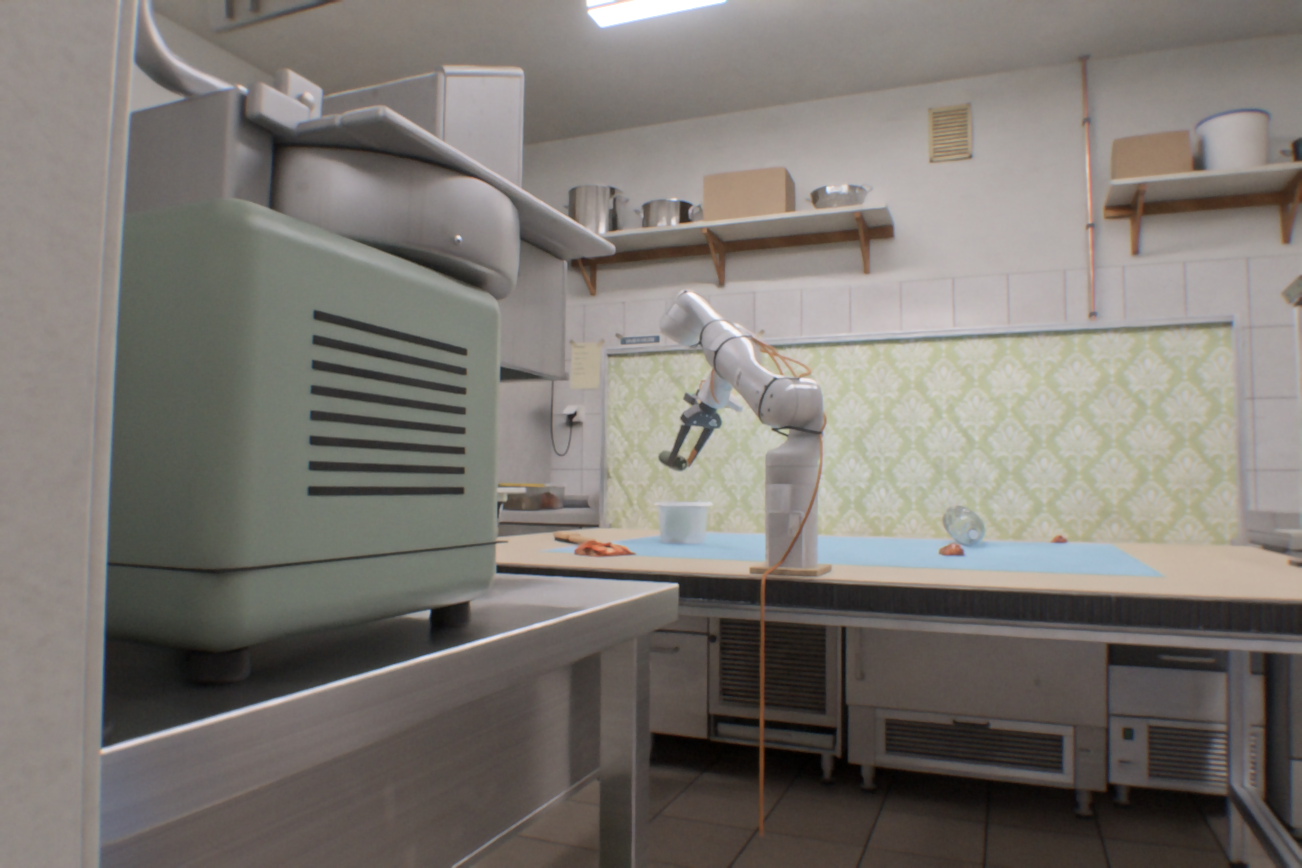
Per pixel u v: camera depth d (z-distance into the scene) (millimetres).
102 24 247
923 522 2594
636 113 3800
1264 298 2982
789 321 3627
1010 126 3341
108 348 253
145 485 442
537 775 799
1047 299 3254
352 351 511
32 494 228
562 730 845
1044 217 3277
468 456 622
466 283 638
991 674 2579
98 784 248
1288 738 2326
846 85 3503
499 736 740
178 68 526
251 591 440
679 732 2979
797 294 3620
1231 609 1178
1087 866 2222
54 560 233
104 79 248
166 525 434
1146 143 2941
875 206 3251
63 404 236
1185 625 1202
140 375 448
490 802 725
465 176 611
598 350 3951
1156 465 2362
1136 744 2594
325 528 489
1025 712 2537
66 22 237
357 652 536
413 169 582
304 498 475
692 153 3840
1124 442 2397
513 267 678
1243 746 2194
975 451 2549
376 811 593
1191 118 3103
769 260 3678
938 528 2577
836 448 2709
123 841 419
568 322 4021
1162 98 3143
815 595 1407
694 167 3833
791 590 1420
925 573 1516
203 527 428
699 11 2962
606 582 939
